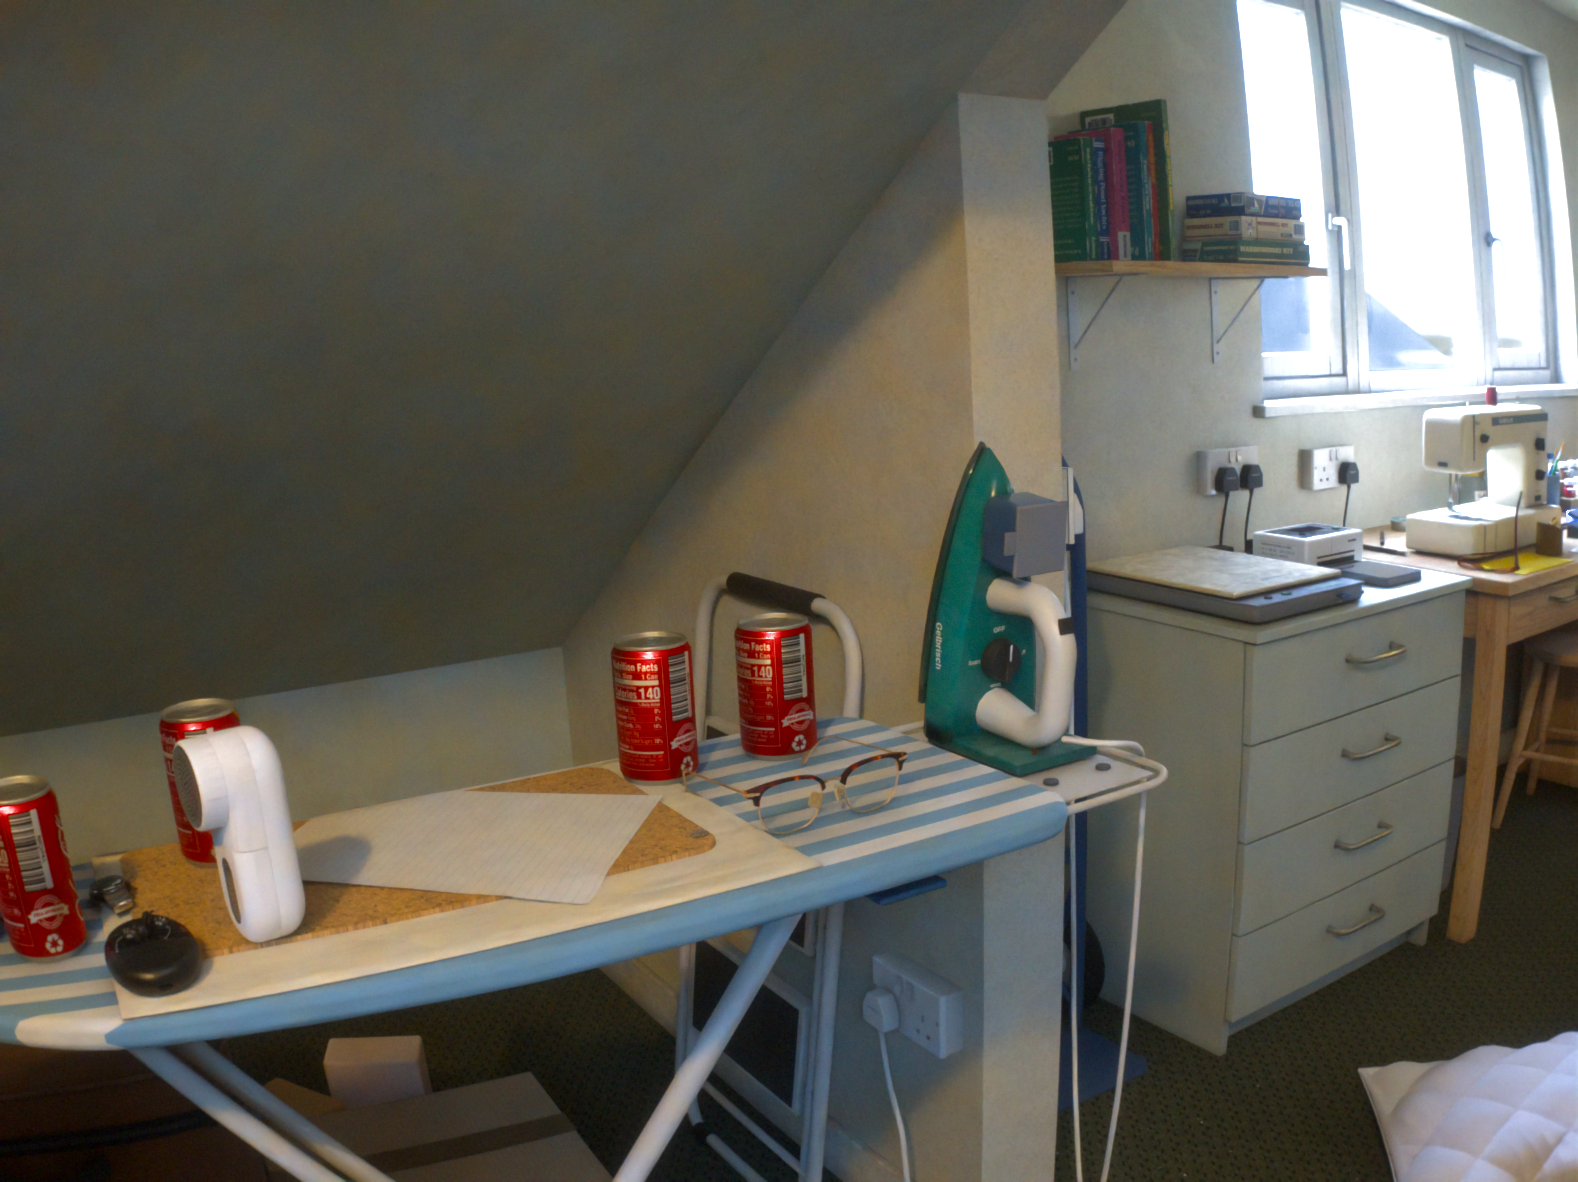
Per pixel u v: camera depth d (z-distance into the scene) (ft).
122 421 4.708
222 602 6.449
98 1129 3.807
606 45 3.871
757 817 3.592
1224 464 8.857
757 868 3.237
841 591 5.779
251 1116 2.958
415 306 4.797
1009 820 3.470
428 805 3.698
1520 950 7.956
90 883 3.141
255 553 6.107
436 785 8.409
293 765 7.921
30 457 4.640
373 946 2.838
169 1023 2.475
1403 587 7.604
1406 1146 5.675
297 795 7.954
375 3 3.353
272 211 4.002
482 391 5.522
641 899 3.080
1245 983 7.207
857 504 5.585
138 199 3.666
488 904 3.067
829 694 5.976
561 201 4.531
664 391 6.057
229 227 3.983
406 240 4.419
